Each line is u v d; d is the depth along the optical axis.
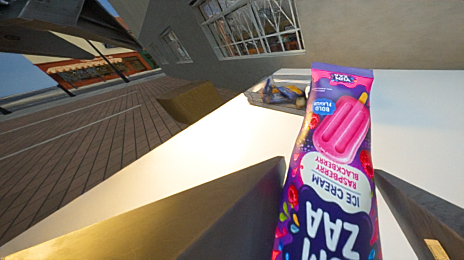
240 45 4.793
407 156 0.224
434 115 0.298
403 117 0.309
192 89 1.505
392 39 0.678
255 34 8.936
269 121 0.393
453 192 0.170
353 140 0.065
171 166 0.299
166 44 3.678
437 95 0.363
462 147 0.221
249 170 0.052
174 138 0.401
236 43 1.569
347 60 0.872
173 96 1.366
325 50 0.925
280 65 1.282
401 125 0.288
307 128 0.075
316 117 0.077
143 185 0.265
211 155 0.308
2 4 0.087
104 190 0.271
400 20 0.623
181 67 3.796
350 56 0.847
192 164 0.293
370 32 0.717
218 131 0.393
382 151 0.240
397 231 0.148
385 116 0.323
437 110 0.310
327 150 0.063
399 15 0.616
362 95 0.084
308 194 0.052
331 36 0.850
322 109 0.080
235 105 0.544
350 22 0.746
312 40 0.943
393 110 0.339
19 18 0.085
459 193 0.168
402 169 0.206
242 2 1.236
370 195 0.051
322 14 0.811
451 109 0.305
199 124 0.452
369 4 0.657
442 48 0.592
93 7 0.132
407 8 0.589
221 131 0.390
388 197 0.050
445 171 0.194
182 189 0.242
